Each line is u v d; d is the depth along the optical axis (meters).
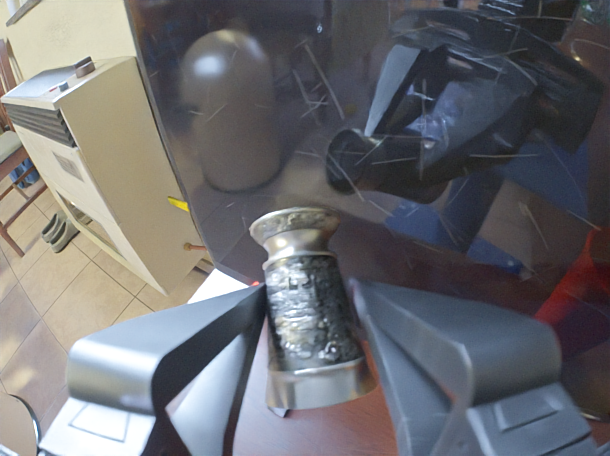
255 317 0.099
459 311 0.059
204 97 0.130
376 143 0.107
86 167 0.459
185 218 0.768
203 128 0.146
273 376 0.095
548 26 0.051
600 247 0.081
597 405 0.139
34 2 0.428
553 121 0.067
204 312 0.071
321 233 0.113
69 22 0.463
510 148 0.081
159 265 0.730
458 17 0.063
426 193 0.111
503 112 0.075
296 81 0.103
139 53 0.128
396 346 0.087
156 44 0.118
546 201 0.085
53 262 1.047
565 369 0.134
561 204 0.082
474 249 0.116
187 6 0.096
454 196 0.105
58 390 0.693
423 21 0.069
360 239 0.148
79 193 0.593
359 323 0.211
